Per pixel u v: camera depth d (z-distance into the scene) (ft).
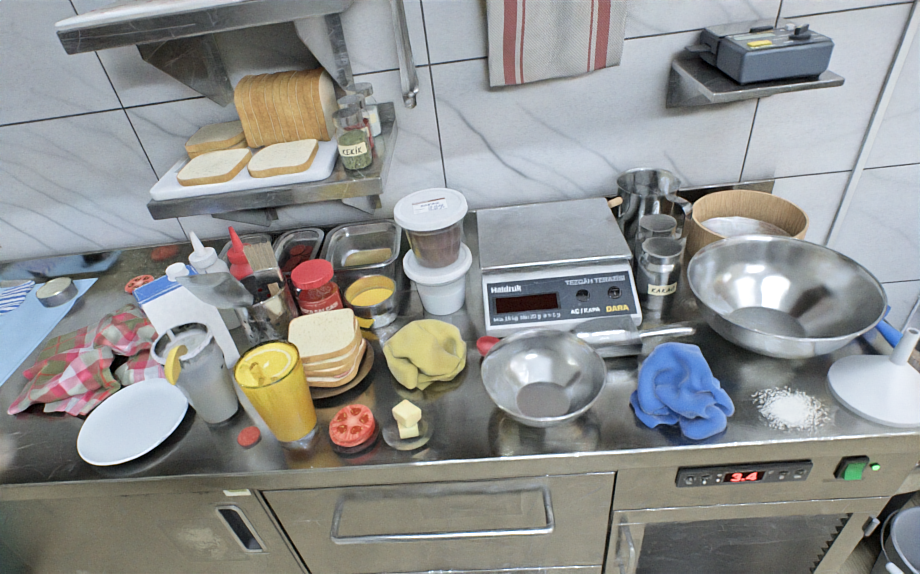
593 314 2.758
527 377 2.604
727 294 2.818
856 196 3.518
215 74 3.086
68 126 3.375
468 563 3.099
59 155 3.501
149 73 3.157
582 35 2.762
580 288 2.829
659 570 3.142
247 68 3.126
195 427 2.671
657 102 3.179
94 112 3.320
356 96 2.787
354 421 2.443
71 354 3.211
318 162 2.734
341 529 2.895
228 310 3.191
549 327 2.780
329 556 3.095
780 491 2.560
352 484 2.618
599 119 3.254
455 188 3.574
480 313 3.069
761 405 2.312
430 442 2.405
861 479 2.482
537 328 2.591
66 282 3.824
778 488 2.545
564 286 2.847
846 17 2.864
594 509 2.701
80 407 2.891
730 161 3.394
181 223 3.803
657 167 3.436
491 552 3.009
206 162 2.852
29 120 3.359
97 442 2.645
